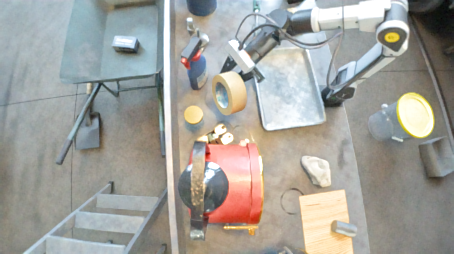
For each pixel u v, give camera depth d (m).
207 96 0.760
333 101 0.732
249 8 0.861
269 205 0.677
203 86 0.768
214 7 0.834
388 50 0.434
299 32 0.490
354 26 0.418
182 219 0.632
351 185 0.699
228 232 0.653
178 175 0.648
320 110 0.741
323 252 0.641
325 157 0.720
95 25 1.306
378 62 0.457
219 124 0.736
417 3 1.809
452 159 1.490
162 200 1.285
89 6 1.267
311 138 0.735
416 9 1.823
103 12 1.383
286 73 0.790
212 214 0.446
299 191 0.690
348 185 0.699
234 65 0.612
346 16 0.411
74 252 0.771
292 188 0.692
